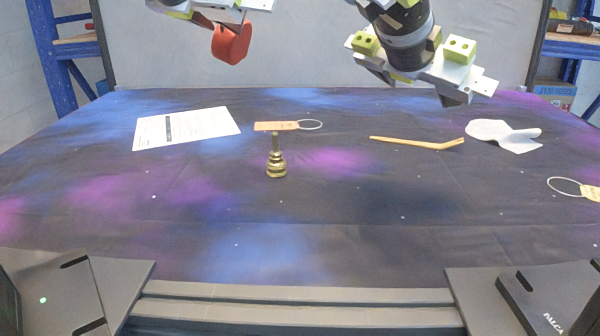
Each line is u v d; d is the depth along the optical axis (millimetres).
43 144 667
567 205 441
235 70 1013
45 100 1692
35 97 1617
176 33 958
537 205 445
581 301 233
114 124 761
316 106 849
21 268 286
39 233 404
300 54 976
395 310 266
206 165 568
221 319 253
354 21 921
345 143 641
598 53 1055
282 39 956
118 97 970
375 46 386
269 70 1006
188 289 280
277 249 380
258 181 518
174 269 354
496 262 352
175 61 1001
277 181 517
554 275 260
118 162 584
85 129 738
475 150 606
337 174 534
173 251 379
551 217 419
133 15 942
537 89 1410
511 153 593
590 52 1057
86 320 230
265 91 985
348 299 269
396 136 668
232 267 356
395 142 637
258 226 418
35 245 382
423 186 497
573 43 1049
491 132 657
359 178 521
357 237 397
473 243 382
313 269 352
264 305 273
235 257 370
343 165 561
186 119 775
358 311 259
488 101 878
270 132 697
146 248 383
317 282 336
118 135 699
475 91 353
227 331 258
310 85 1023
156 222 428
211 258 369
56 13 1567
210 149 626
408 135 672
